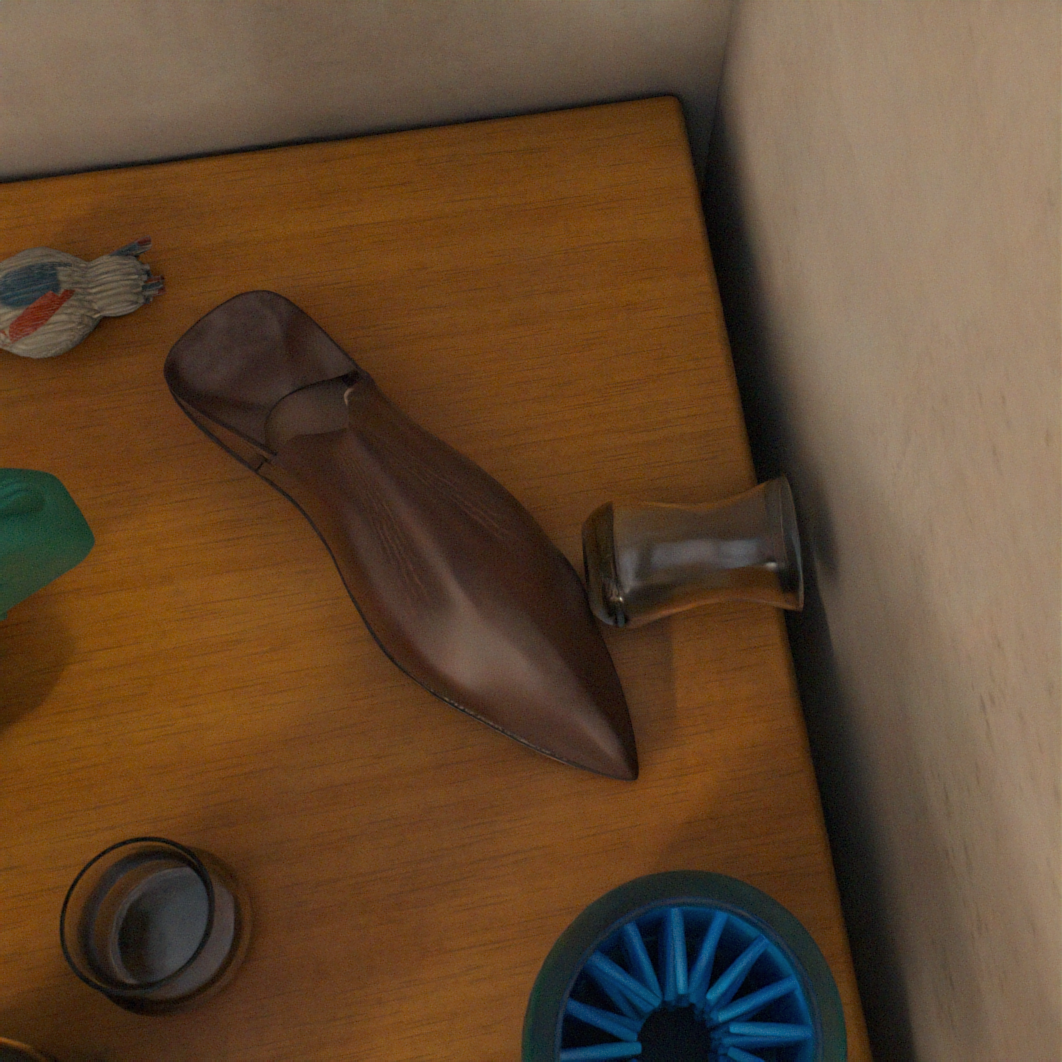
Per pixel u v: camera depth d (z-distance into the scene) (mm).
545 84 986
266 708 886
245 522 914
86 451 921
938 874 773
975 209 580
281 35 897
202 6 863
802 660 1028
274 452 865
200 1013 842
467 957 856
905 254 674
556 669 858
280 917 856
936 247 631
